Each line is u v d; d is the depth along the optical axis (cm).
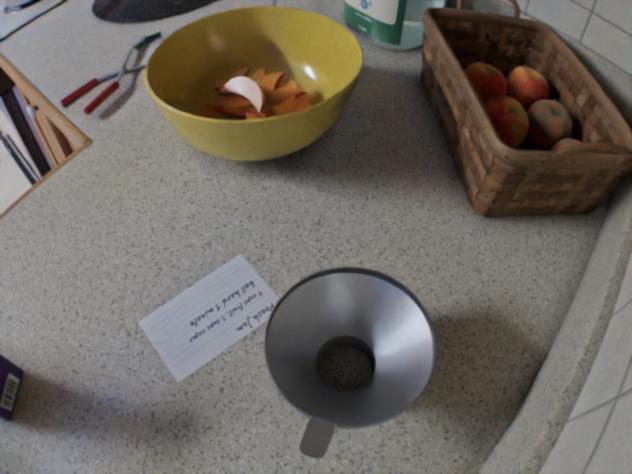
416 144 55.9
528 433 29.4
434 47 54.2
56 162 102.4
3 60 69.4
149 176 51.2
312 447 28.6
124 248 45.4
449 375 39.3
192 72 54.8
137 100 59.5
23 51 70.7
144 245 45.8
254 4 77.0
